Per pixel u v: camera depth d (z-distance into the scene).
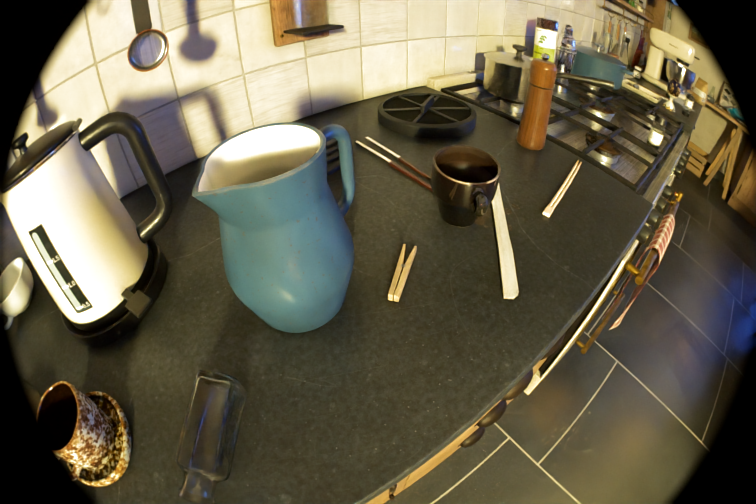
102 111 0.389
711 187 2.251
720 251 1.599
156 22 0.365
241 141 0.254
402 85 0.763
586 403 1.061
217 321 0.320
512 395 0.532
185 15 0.390
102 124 0.235
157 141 0.494
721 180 2.329
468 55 0.822
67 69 0.298
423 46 0.723
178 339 0.302
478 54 0.841
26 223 0.183
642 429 0.925
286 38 0.518
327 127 0.275
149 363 0.278
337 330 0.314
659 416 0.943
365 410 0.258
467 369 0.282
